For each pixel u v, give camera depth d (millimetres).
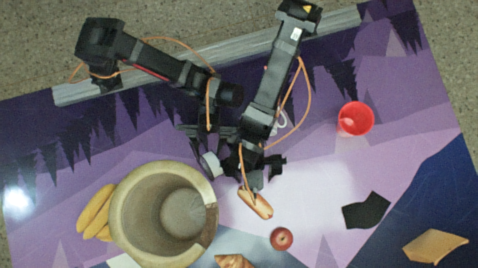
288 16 892
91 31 928
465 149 1284
